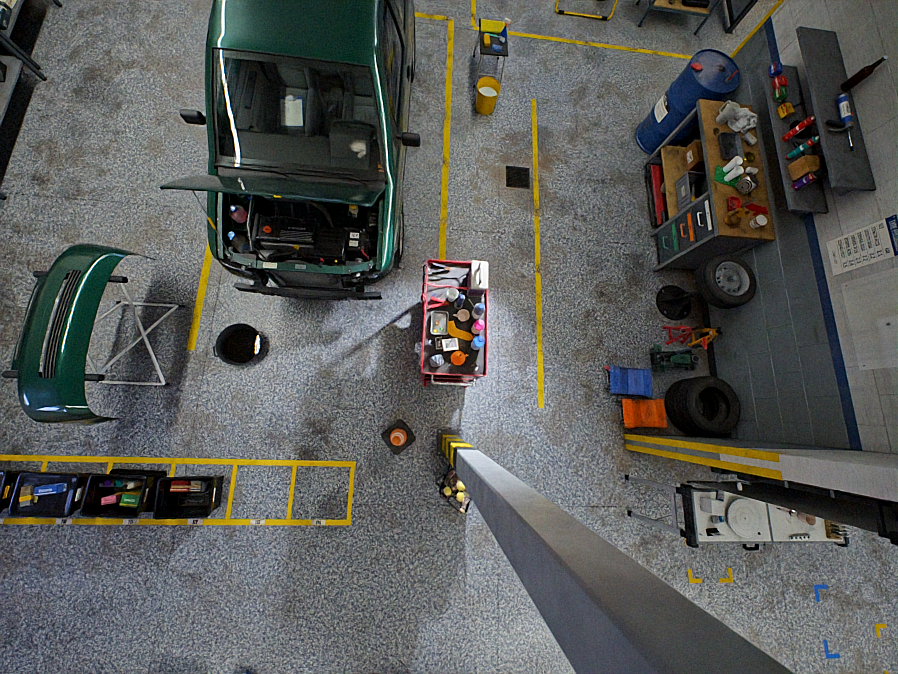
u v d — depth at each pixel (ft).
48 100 11.663
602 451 11.069
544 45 14.322
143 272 10.799
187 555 9.362
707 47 15.226
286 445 10.177
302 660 9.131
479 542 10.153
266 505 9.800
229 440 10.053
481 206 12.468
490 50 12.250
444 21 14.059
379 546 9.870
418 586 9.759
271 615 9.270
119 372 10.136
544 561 2.094
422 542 10.002
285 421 10.311
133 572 9.162
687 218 11.081
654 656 1.161
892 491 4.888
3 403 9.675
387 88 8.360
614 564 1.854
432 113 13.083
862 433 7.821
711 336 11.601
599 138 13.617
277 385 10.500
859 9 8.272
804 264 9.189
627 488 10.905
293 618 9.305
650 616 1.386
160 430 9.927
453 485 9.247
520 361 11.416
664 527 9.519
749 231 9.898
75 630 8.787
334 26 7.743
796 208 8.586
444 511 10.233
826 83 8.301
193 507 9.532
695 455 8.353
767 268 10.175
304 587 9.479
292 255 9.719
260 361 10.595
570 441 11.033
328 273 8.941
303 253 9.634
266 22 7.595
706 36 15.359
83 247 8.542
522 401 11.146
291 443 10.202
